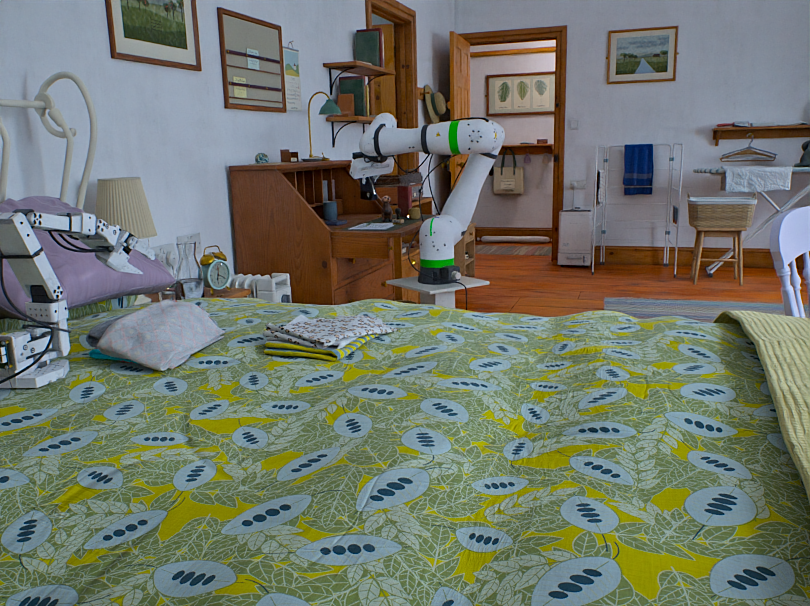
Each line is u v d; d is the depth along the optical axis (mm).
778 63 5726
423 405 929
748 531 638
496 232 8109
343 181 3705
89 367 1136
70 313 1770
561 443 843
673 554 601
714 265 5934
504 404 964
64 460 815
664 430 859
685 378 1026
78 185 2256
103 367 1137
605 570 575
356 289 3256
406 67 5347
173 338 1164
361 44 4230
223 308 1591
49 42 2122
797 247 1880
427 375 1050
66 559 644
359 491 708
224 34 2965
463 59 6203
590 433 855
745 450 817
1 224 1015
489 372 1075
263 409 976
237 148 3123
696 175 6098
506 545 630
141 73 2512
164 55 2617
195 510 710
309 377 1083
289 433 891
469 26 6437
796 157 5828
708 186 6086
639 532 633
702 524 649
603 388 1001
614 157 6280
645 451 809
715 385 1003
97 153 2328
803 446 757
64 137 2009
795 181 5867
